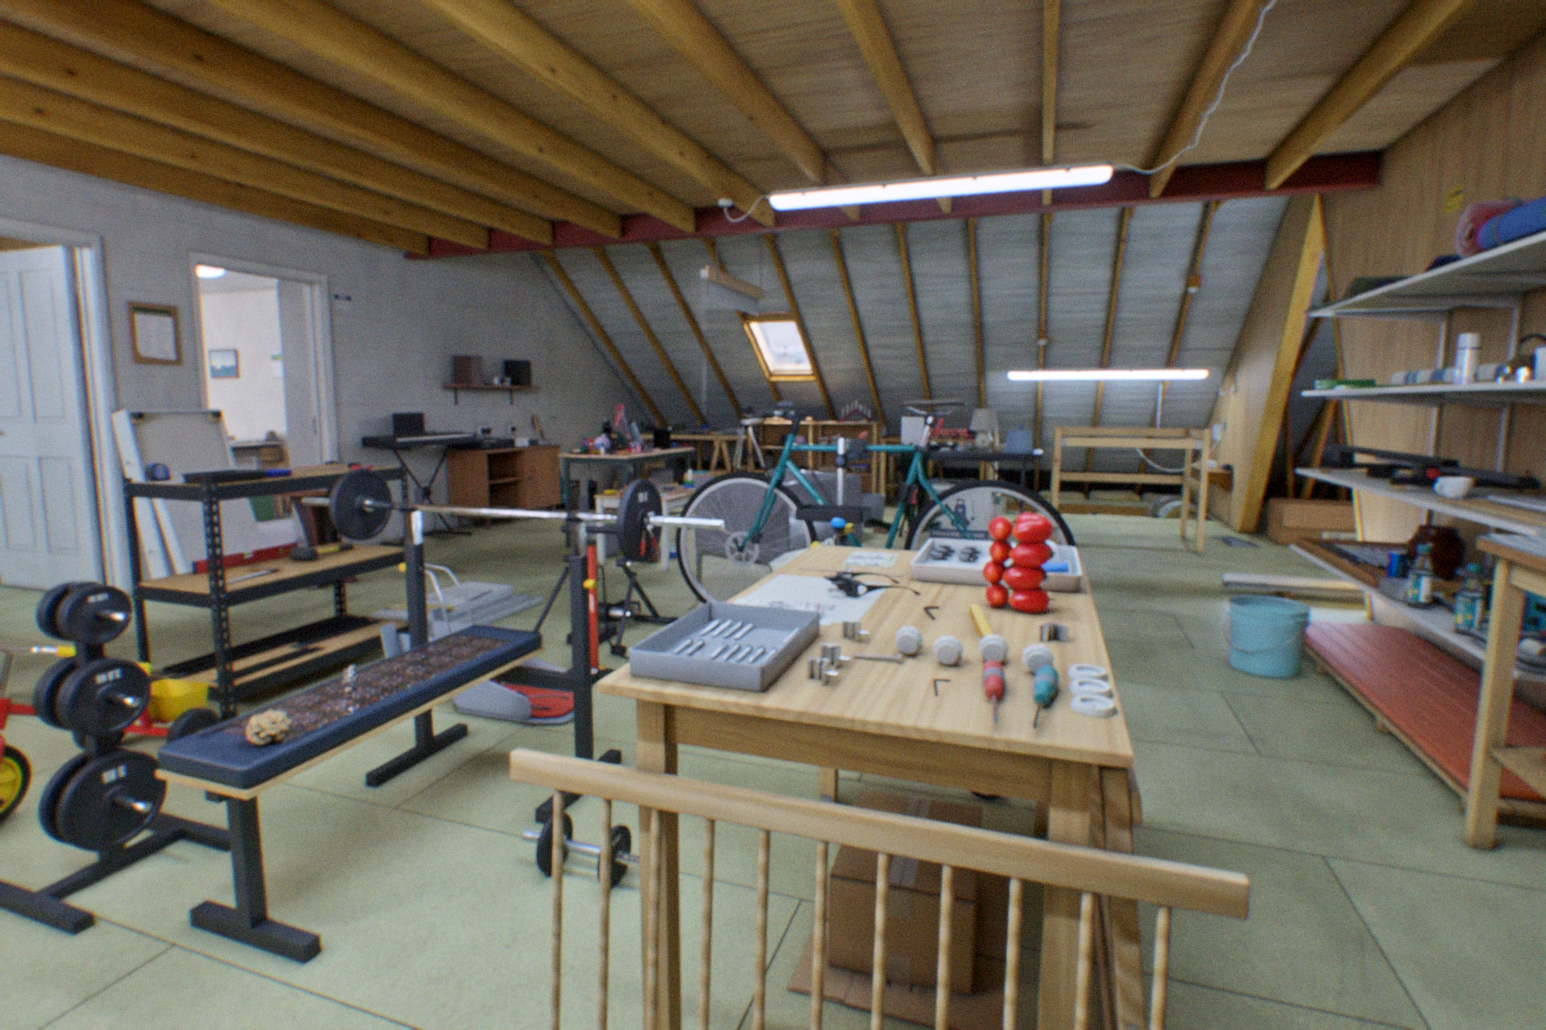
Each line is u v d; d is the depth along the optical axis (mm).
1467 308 3284
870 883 1513
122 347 4472
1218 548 6142
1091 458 9184
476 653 2152
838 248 7075
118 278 4436
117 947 1612
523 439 7395
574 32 2902
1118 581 4997
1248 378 6767
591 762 1169
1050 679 1048
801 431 9239
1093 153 4297
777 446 9007
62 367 4421
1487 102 3183
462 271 7087
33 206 4040
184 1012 1441
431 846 1996
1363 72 3043
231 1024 1414
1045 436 9137
